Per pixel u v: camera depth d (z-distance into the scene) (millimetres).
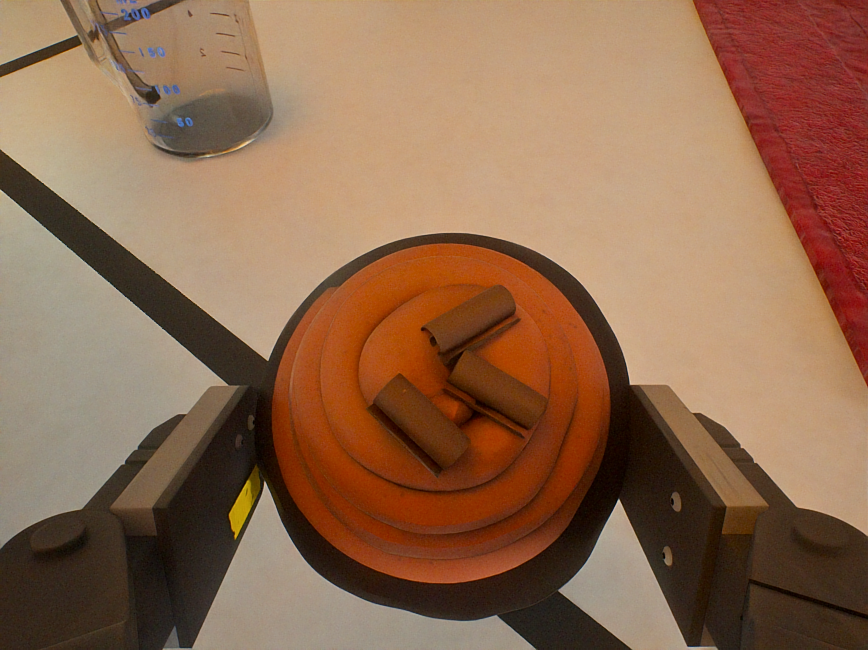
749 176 269
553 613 155
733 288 226
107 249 253
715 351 208
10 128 318
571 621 154
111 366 213
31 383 209
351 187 275
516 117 307
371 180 278
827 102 298
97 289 238
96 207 272
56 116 325
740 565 69
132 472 86
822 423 188
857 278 221
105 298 235
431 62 348
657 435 90
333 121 311
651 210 257
